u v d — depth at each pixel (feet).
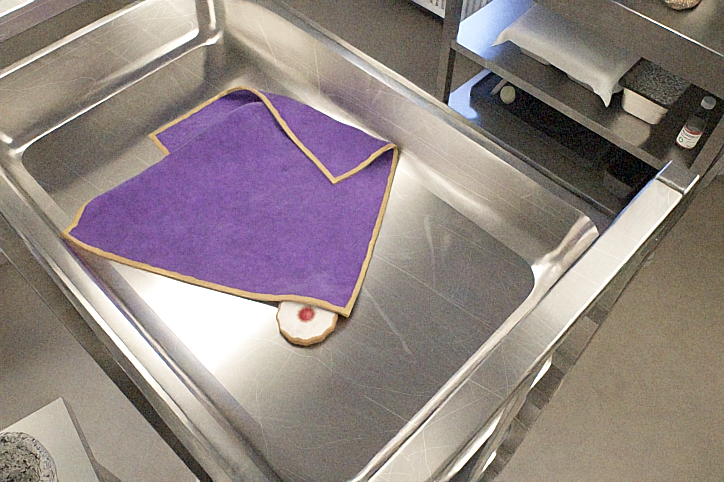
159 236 1.780
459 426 1.077
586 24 5.344
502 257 1.743
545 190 1.624
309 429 1.467
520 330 1.182
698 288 6.837
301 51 2.056
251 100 2.093
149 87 2.156
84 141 2.009
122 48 2.122
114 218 1.808
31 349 6.455
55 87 2.022
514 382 1.122
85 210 1.805
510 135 7.241
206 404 1.305
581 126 7.160
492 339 1.594
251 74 2.191
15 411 6.071
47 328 6.596
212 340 1.601
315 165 1.932
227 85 2.158
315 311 1.617
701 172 5.371
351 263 1.724
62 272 1.494
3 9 1.781
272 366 1.559
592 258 1.274
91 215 1.804
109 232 1.788
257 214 1.823
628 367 6.309
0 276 6.974
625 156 6.838
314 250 1.749
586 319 1.923
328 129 1.981
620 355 6.386
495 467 3.294
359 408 1.496
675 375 6.254
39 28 5.601
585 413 6.038
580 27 6.213
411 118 1.842
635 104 5.808
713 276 6.925
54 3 1.858
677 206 1.367
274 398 1.511
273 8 2.078
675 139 5.777
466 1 8.594
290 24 2.033
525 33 6.154
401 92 1.837
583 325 1.953
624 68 5.849
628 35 5.117
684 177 1.399
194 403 1.296
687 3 4.845
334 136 1.969
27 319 6.658
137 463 5.784
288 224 1.802
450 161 1.818
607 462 5.766
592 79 5.893
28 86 1.957
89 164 1.952
